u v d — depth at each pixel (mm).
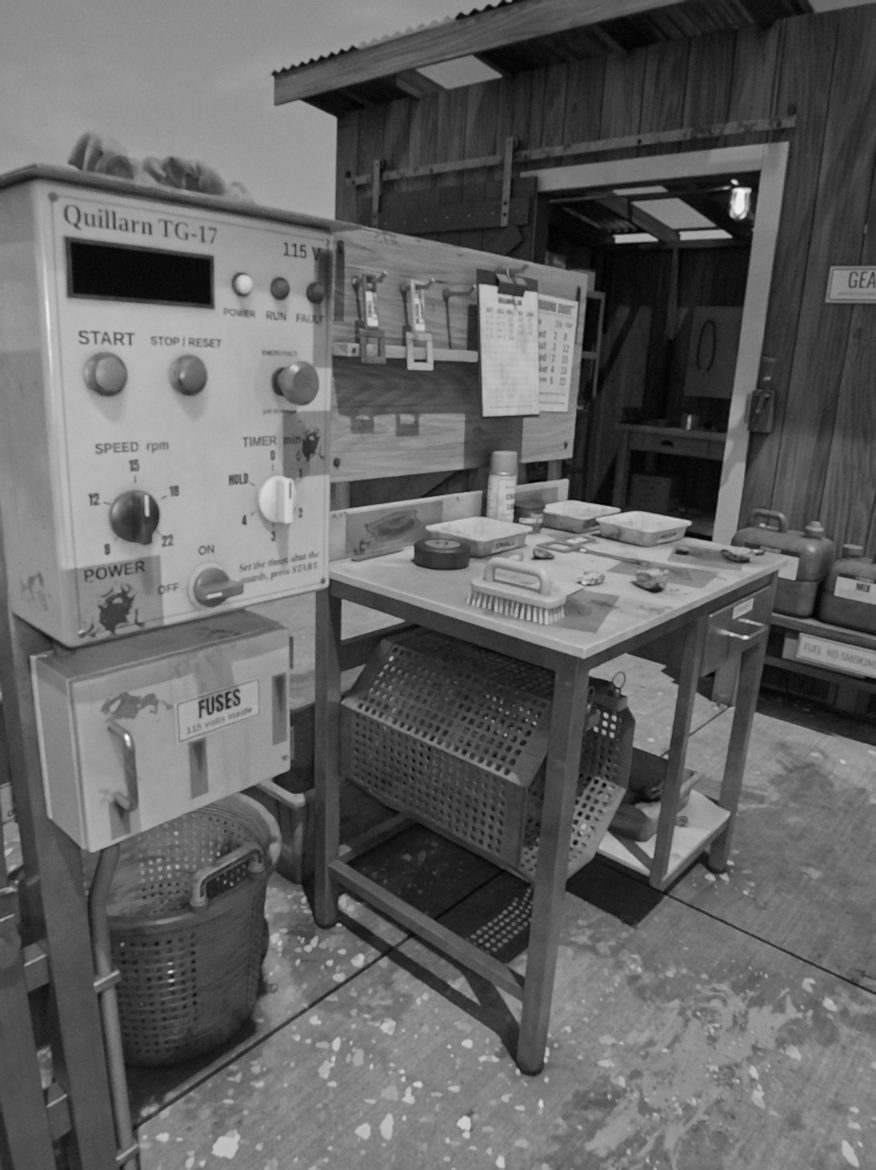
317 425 859
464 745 1489
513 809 1410
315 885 1805
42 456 666
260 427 804
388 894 1676
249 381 782
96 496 690
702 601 1511
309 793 1870
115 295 660
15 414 689
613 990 1671
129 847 1655
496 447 1936
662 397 6304
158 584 756
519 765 1413
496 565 1349
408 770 1579
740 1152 1314
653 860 1756
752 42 2878
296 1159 1270
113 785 800
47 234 611
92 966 947
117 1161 1036
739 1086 1445
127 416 695
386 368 1607
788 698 3261
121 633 738
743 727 1968
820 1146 1326
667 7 2775
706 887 2028
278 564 860
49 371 638
